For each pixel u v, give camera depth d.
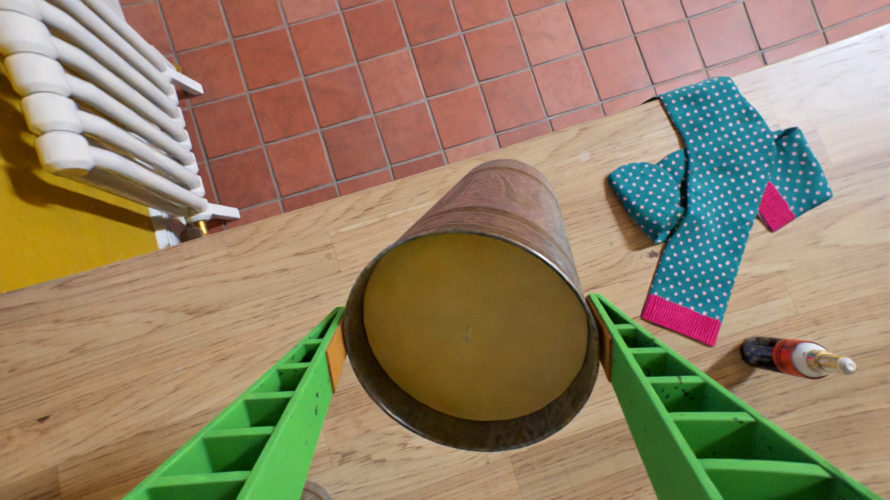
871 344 0.519
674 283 0.517
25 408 0.484
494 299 0.185
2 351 0.490
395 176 1.454
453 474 0.489
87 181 0.911
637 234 0.524
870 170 0.540
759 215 0.529
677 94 0.542
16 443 0.481
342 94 1.478
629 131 0.538
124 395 0.488
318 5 1.510
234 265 0.506
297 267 0.508
